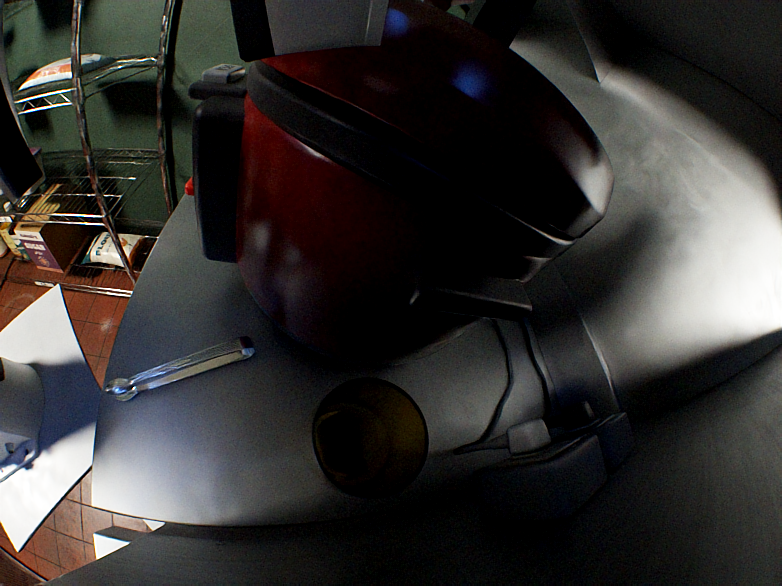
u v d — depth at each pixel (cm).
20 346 14.2
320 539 14.0
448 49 5.4
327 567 9.3
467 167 7.8
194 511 12.4
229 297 23.3
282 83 8.1
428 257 11.3
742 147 9.7
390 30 5.2
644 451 13.0
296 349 23.9
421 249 11.2
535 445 14.2
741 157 10.3
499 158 7.4
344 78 6.5
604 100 29.3
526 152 7.1
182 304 20.4
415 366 28.9
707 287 18.3
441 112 6.6
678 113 17.5
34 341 16.6
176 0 23.7
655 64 17.5
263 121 9.4
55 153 37.9
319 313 16.2
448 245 10.9
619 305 31.1
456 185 8.5
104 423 11.7
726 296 15.7
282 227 12.4
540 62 40.9
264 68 9.0
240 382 19.8
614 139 29.6
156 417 14.6
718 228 16.2
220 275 23.9
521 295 13.4
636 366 27.5
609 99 28.3
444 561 8.9
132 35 25.3
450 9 45.5
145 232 92.8
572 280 39.4
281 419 19.8
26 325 16.1
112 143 52.1
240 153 12.5
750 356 11.9
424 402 26.8
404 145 8.3
